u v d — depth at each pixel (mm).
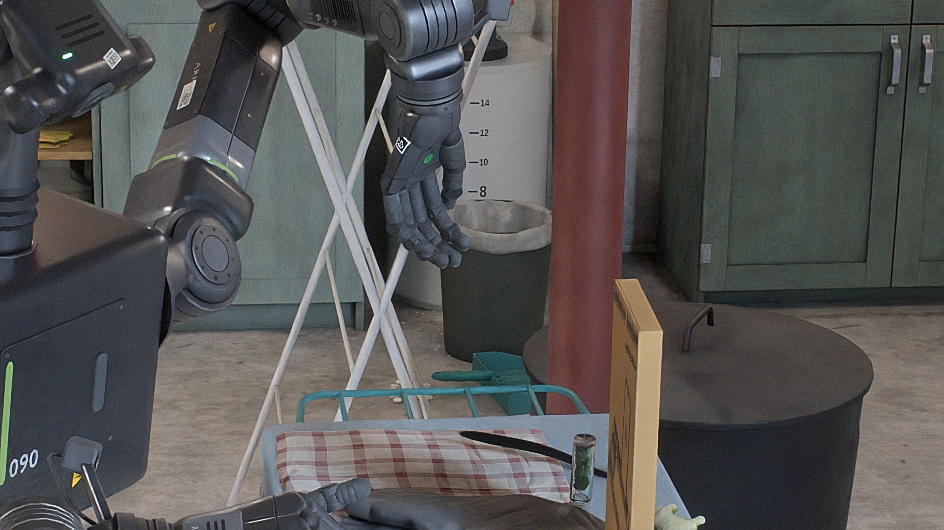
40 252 1917
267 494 2149
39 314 1871
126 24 4891
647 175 5713
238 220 2145
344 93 4997
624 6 2762
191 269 2072
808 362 3262
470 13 2037
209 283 2085
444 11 2024
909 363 5060
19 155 1870
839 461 3233
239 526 1584
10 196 1876
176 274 2045
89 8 1855
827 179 5284
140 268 1974
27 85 1766
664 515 2064
